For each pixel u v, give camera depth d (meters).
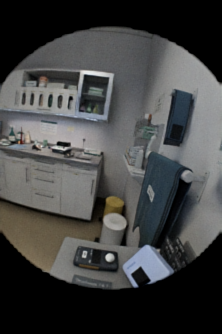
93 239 1.318
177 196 0.430
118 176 1.966
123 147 1.856
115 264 0.289
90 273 0.270
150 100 1.241
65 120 1.791
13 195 1.472
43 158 1.338
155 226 0.460
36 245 1.071
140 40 1.487
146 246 0.284
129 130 1.796
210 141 0.366
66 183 1.398
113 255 0.310
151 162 0.652
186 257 0.252
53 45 1.522
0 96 1.408
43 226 1.346
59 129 1.824
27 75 1.424
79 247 0.325
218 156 0.269
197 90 0.452
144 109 1.473
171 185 0.409
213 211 0.302
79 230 1.413
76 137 1.844
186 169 0.365
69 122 1.796
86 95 1.481
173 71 0.718
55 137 1.853
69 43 1.520
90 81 1.630
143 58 1.555
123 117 1.757
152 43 1.420
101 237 1.198
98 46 1.531
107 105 1.419
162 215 0.426
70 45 1.529
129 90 1.669
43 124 1.811
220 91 0.317
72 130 1.820
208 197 0.336
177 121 0.481
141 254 0.277
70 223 1.497
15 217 1.351
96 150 1.799
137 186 1.218
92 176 1.368
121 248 0.368
